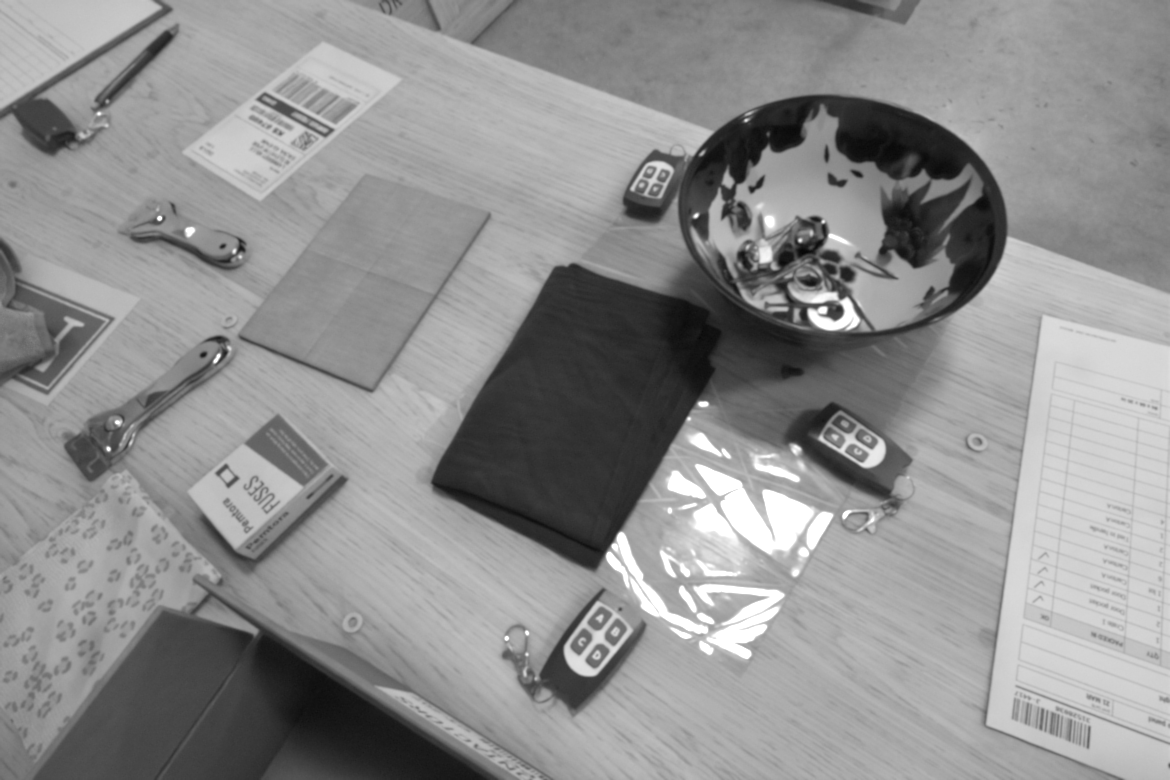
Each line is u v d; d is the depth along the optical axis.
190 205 0.586
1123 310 0.467
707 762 0.361
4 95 0.673
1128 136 1.708
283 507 0.419
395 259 0.534
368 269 0.531
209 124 0.634
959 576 0.395
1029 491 0.414
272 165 0.600
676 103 1.894
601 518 0.415
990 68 1.859
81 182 0.611
